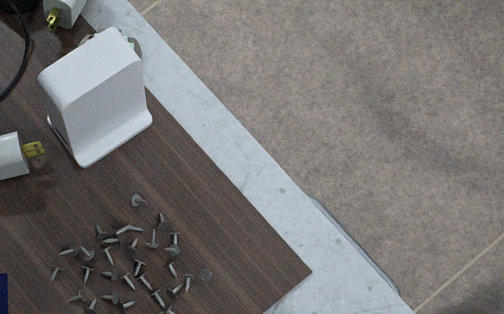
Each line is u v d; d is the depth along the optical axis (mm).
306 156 1976
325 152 1977
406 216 1938
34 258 1085
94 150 1110
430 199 1947
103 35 1017
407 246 1922
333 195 1953
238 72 2027
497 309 1885
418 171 1963
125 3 1170
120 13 1167
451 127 1987
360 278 1076
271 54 2037
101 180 1108
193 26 2057
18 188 1107
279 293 1070
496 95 2004
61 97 1002
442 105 2000
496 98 2002
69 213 1098
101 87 1014
